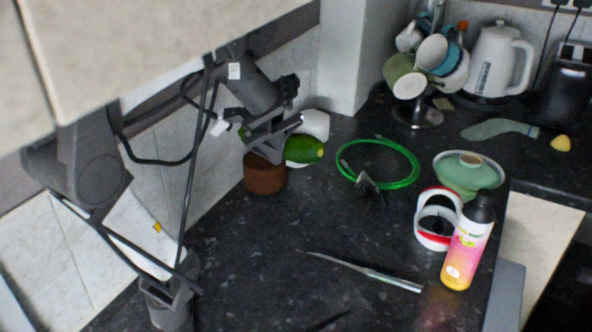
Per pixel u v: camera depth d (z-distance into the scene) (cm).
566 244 111.8
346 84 128.0
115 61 23.6
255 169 96.1
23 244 57.5
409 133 124.9
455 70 111.3
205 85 55.7
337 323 71.9
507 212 115.2
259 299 76.6
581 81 117.4
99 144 42.7
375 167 110.6
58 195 47.9
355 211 96.4
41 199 57.9
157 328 69.2
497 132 125.2
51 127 21.3
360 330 71.8
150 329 70.0
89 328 71.3
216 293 77.5
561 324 124.8
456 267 75.2
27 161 45.0
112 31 22.8
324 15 120.3
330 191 102.2
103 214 46.7
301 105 126.3
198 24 28.8
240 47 57.9
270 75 104.5
